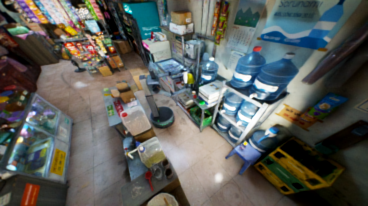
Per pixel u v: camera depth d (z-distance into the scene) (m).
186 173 1.886
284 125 1.518
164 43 2.974
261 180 1.798
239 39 1.511
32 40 4.618
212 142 2.235
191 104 2.644
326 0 0.908
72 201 1.760
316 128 1.276
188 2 1.999
